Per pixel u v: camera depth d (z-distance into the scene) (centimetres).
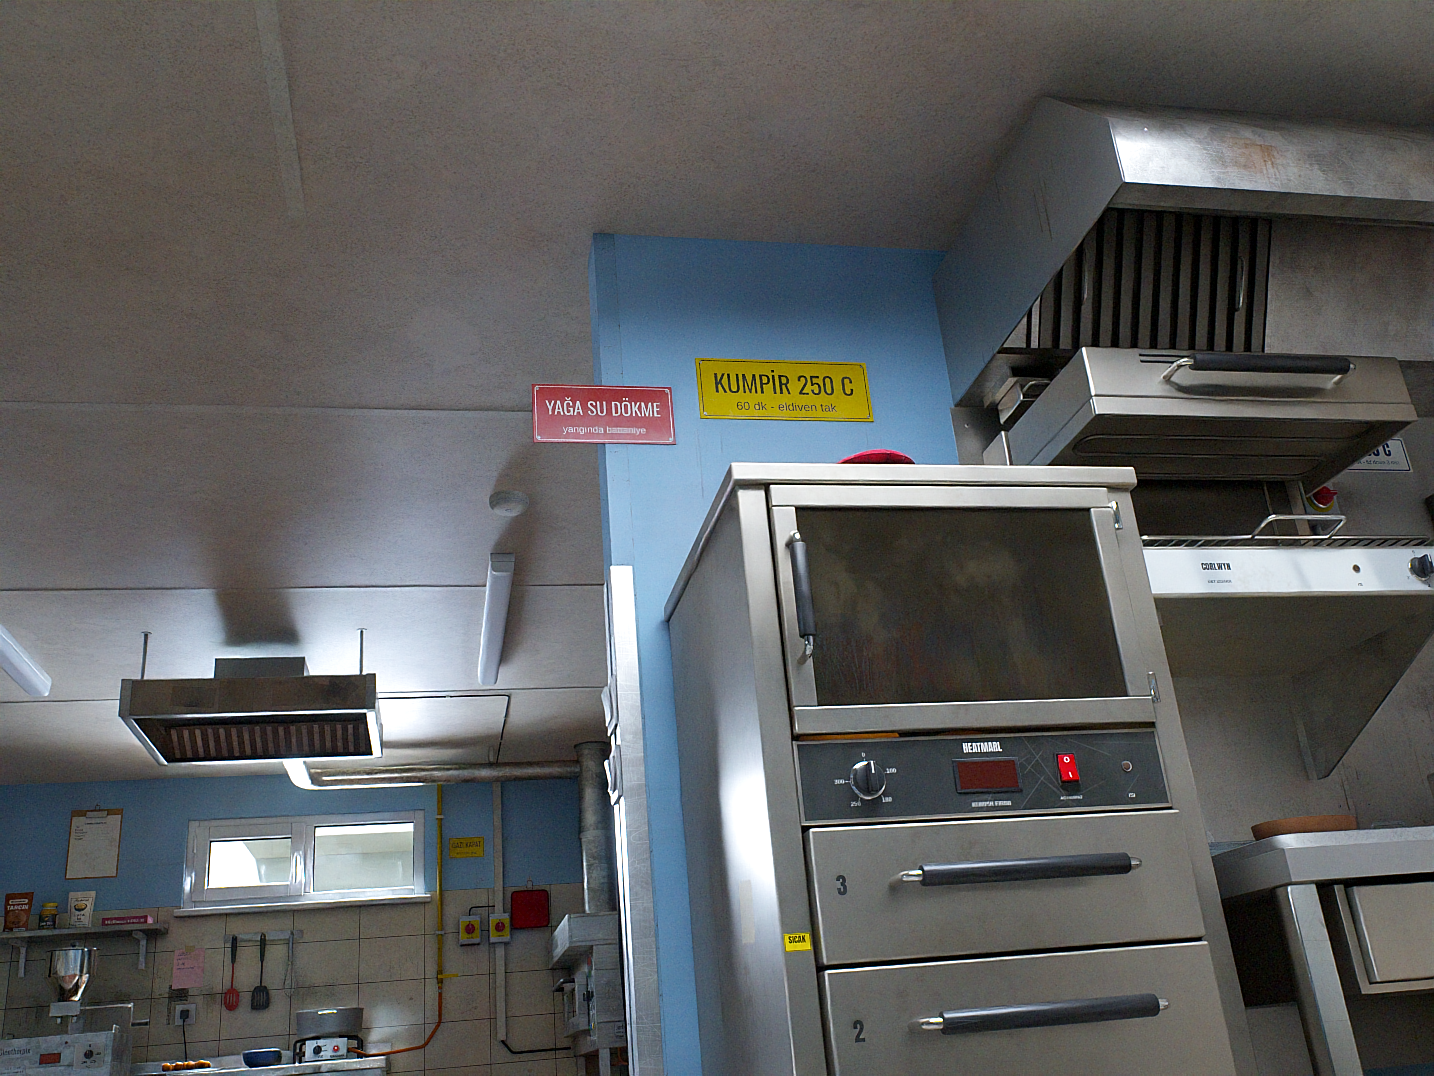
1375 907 158.5
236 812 626.0
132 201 234.2
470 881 635.3
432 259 258.1
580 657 505.3
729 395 246.1
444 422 320.6
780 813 158.3
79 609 414.2
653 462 237.7
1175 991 157.3
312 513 362.8
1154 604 180.5
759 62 215.4
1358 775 241.7
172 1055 580.9
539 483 357.5
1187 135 199.1
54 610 413.2
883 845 157.0
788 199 250.1
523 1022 615.4
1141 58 222.4
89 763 587.9
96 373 286.3
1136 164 194.6
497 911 629.8
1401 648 218.6
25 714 511.8
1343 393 220.8
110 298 260.9
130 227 240.9
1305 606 207.0
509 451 338.1
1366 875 158.9
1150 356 215.5
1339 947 159.4
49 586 394.8
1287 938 159.0
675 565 230.7
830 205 253.0
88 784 617.6
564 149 231.2
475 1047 607.1
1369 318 256.9
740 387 247.3
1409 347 259.4
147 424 308.9
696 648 201.0
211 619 432.6
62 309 263.0
